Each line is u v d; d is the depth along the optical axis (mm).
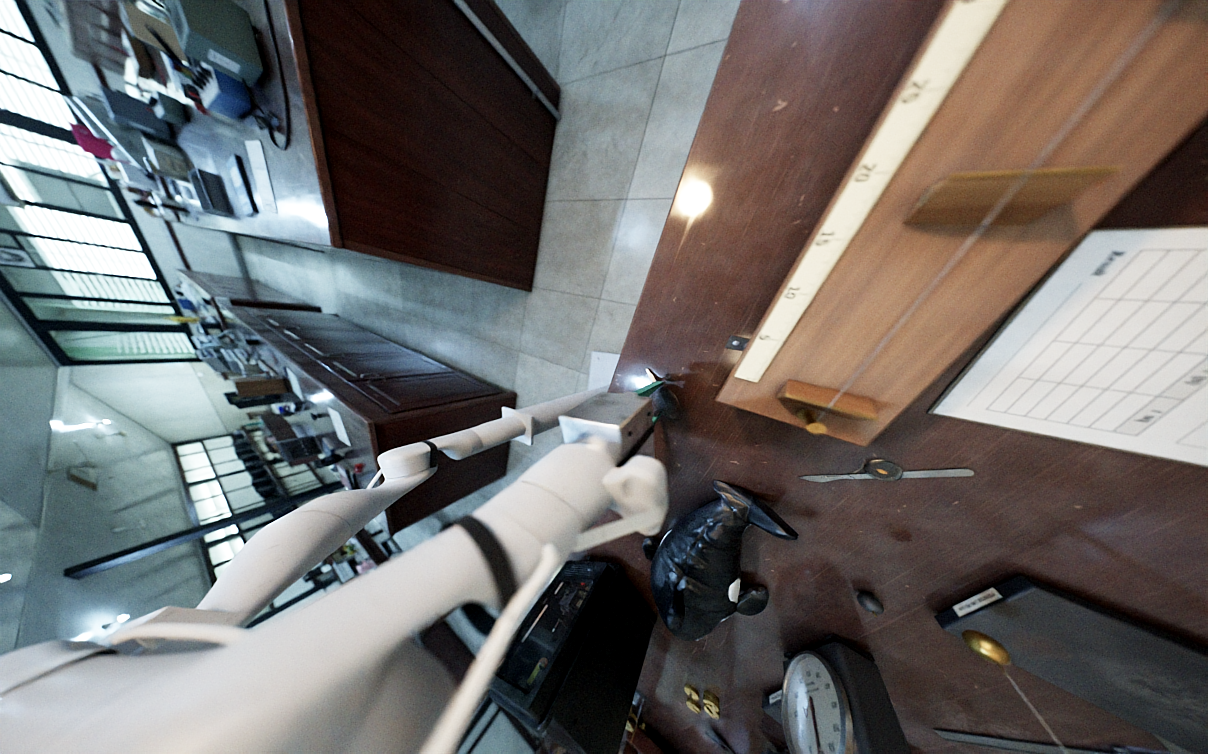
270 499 7281
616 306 1335
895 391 186
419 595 95
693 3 876
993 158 140
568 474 169
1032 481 231
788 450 326
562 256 1418
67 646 157
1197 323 174
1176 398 185
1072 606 225
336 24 669
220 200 1371
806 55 229
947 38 136
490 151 1072
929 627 301
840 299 187
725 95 264
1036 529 238
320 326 2661
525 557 123
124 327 4738
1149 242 174
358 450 1410
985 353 223
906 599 305
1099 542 221
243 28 678
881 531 299
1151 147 119
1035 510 235
